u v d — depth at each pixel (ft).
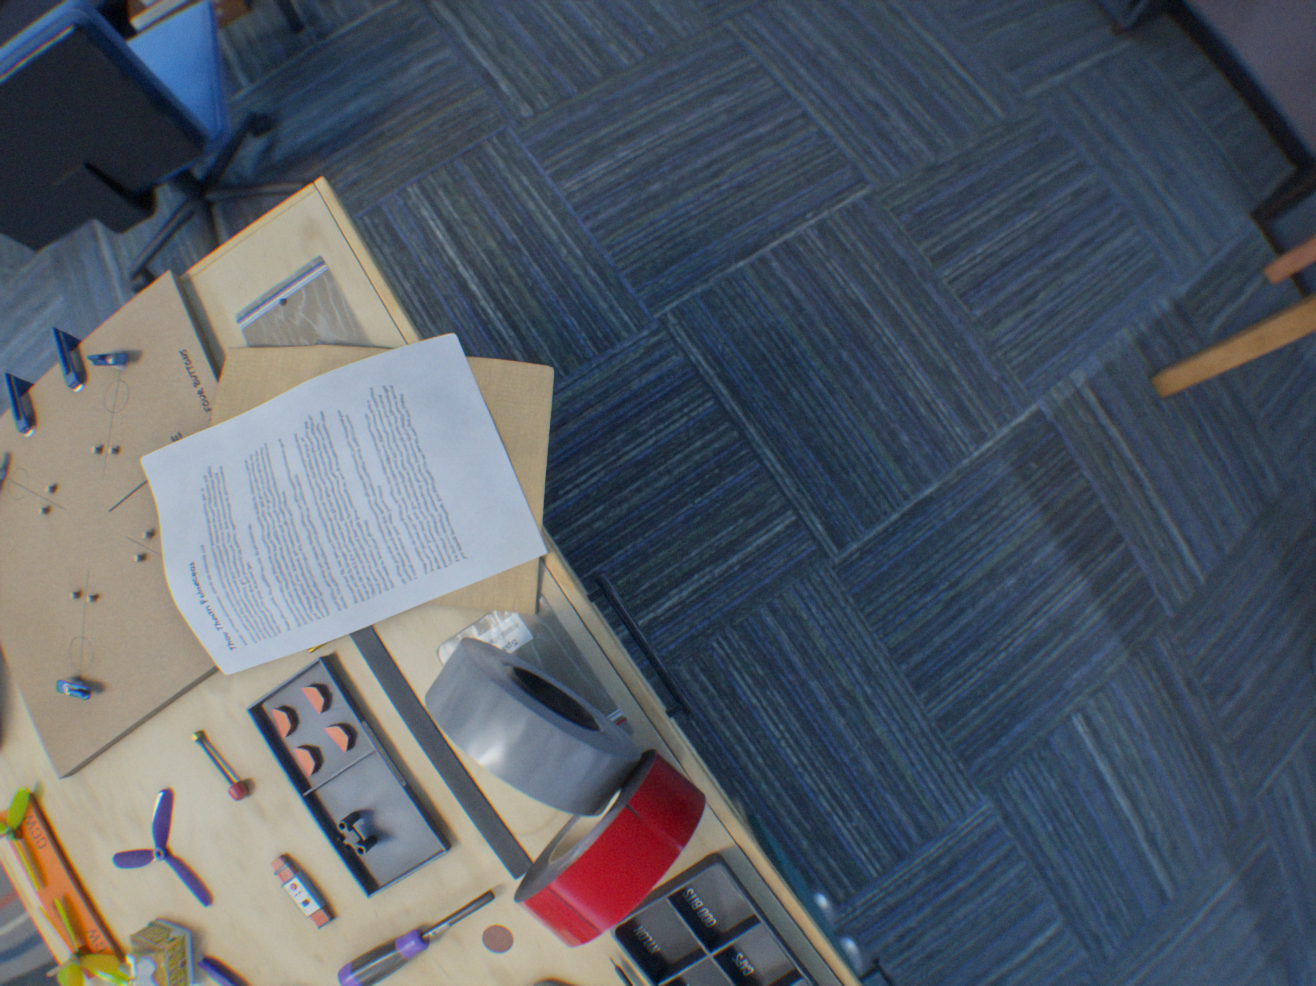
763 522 4.680
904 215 5.075
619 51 5.324
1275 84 4.961
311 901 1.634
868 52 5.351
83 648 1.716
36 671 1.700
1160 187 5.186
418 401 1.835
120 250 5.045
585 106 5.224
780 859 3.283
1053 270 5.016
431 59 5.322
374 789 1.719
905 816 4.343
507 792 1.729
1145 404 4.837
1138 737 4.407
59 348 1.810
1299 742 4.352
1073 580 4.610
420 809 1.686
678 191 5.091
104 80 2.535
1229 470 4.751
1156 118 5.326
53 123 2.569
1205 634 4.531
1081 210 5.118
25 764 1.702
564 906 1.271
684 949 1.644
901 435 4.783
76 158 2.883
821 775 4.397
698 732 4.449
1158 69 5.444
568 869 1.270
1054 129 5.255
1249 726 4.394
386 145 5.172
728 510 4.693
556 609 1.811
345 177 5.125
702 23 5.384
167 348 1.870
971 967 4.132
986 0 5.510
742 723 4.458
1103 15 5.545
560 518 4.681
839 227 5.049
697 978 1.629
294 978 1.619
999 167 5.170
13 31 4.541
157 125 3.023
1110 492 4.719
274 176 5.137
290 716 1.736
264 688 1.767
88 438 1.823
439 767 1.733
